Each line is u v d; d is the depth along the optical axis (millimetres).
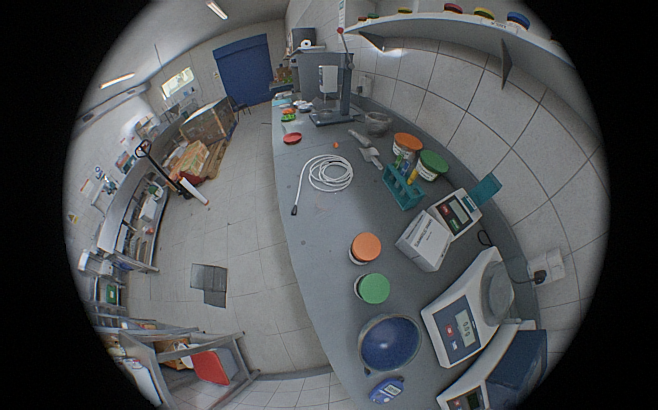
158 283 626
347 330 198
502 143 195
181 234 1101
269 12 1046
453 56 185
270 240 1182
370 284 193
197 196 1213
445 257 275
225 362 305
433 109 391
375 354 148
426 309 190
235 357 409
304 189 394
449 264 263
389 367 108
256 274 991
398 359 122
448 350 114
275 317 799
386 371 100
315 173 432
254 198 1454
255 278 969
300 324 786
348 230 324
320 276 262
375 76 580
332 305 228
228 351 408
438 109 370
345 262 281
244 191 1514
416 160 493
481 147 273
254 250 1115
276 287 946
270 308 838
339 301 233
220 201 1421
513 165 179
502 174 225
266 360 548
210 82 2336
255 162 1836
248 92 3392
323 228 326
